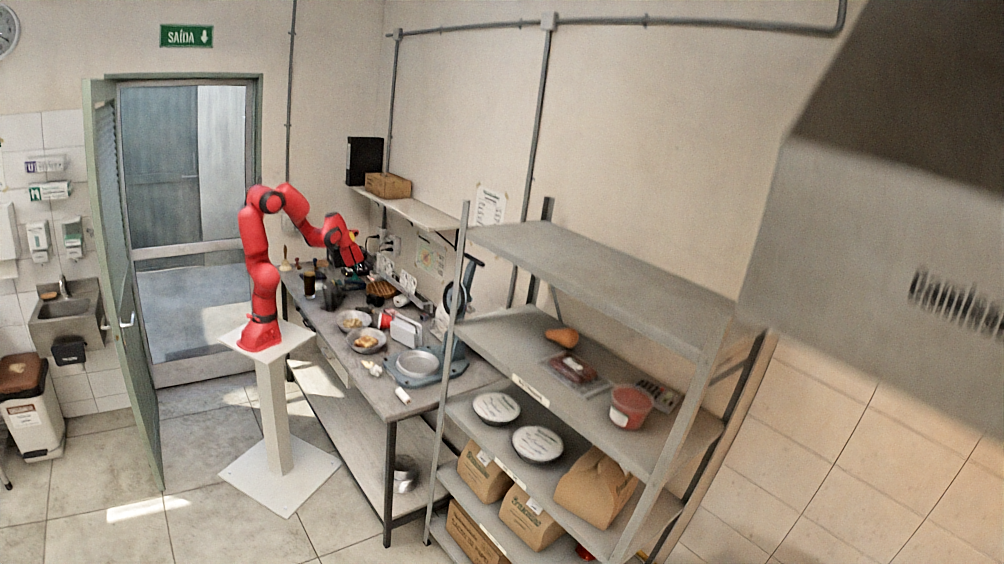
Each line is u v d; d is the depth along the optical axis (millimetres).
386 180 2551
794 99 989
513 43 1831
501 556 1637
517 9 1779
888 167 252
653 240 1424
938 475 717
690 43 1207
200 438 2496
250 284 2993
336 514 2163
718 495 1262
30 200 1846
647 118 1379
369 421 2615
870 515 856
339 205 3040
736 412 1219
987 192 196
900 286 253
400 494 2122
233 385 3026
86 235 2167
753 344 1104
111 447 2250
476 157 2137
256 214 1824
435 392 1840
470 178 2194
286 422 2275
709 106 1197
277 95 2552
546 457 1438
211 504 2066
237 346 1963
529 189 1861
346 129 2878
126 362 1769
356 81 2797
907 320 249
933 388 232
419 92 2480
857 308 282
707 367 843
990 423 192
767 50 1022
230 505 2089
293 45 2476
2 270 1875
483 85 2028
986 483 612
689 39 1207
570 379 1330
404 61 2576
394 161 2804
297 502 2182
